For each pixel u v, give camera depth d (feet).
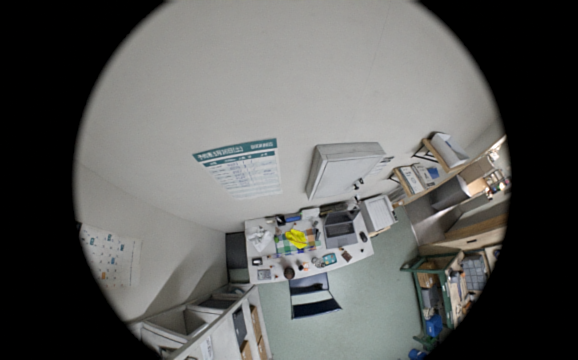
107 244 0.639
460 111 0.892
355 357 2.144
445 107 0.888
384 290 3.881
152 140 0.773
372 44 0.485
